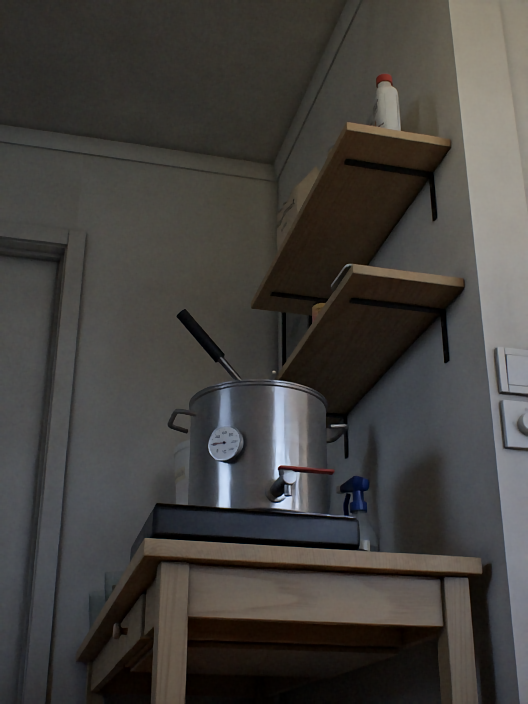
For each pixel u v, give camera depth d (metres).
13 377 3.034
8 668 2.691
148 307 3.162
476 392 1.746
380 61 2.479
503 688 1.536
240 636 1.708
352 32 2.753
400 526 2.027
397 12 2.388
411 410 2.035
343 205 2.167
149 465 2.949
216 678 2.679
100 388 3.009
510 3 2.173
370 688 2.093
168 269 3.237
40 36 2.898
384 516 2.122
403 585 1.589
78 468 2.890
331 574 1.566
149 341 3.114
